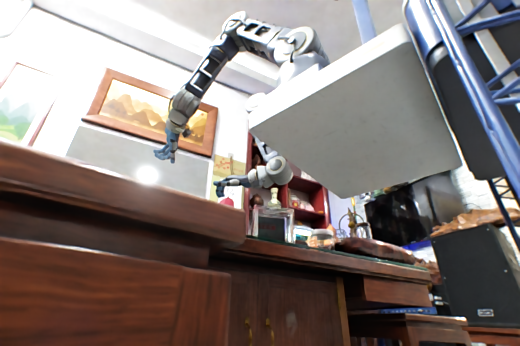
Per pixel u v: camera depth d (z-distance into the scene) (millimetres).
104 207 131
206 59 927
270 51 744
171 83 2885
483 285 1673
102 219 140
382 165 693
